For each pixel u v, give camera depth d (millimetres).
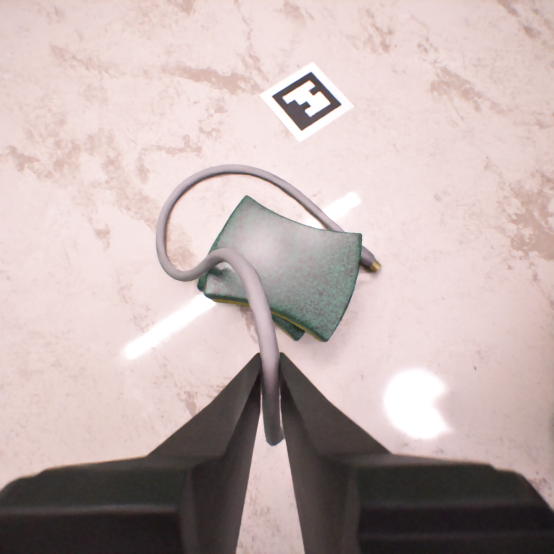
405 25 297
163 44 296
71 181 263
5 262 247
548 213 249
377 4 304
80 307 237
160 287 240
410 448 210
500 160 261
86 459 212
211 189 259
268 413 116
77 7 309
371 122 272
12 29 304
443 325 229
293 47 293
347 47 292
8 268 246
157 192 259
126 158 267
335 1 305
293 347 227
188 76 287
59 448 214
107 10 308
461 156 262
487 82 280
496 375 220
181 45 296
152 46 296
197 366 225
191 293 238
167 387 222
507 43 290
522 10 299
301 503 83
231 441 71
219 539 65
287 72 286
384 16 300
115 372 225
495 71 282
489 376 220
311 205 246
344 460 52
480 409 215
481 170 259
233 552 79
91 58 294
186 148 269
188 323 233
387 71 285
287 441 100
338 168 262
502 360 223
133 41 298
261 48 293
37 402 221
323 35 296
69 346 230
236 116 276
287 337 229
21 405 221
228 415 79
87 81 288
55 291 240
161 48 295
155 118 277
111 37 299
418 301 234
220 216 253
